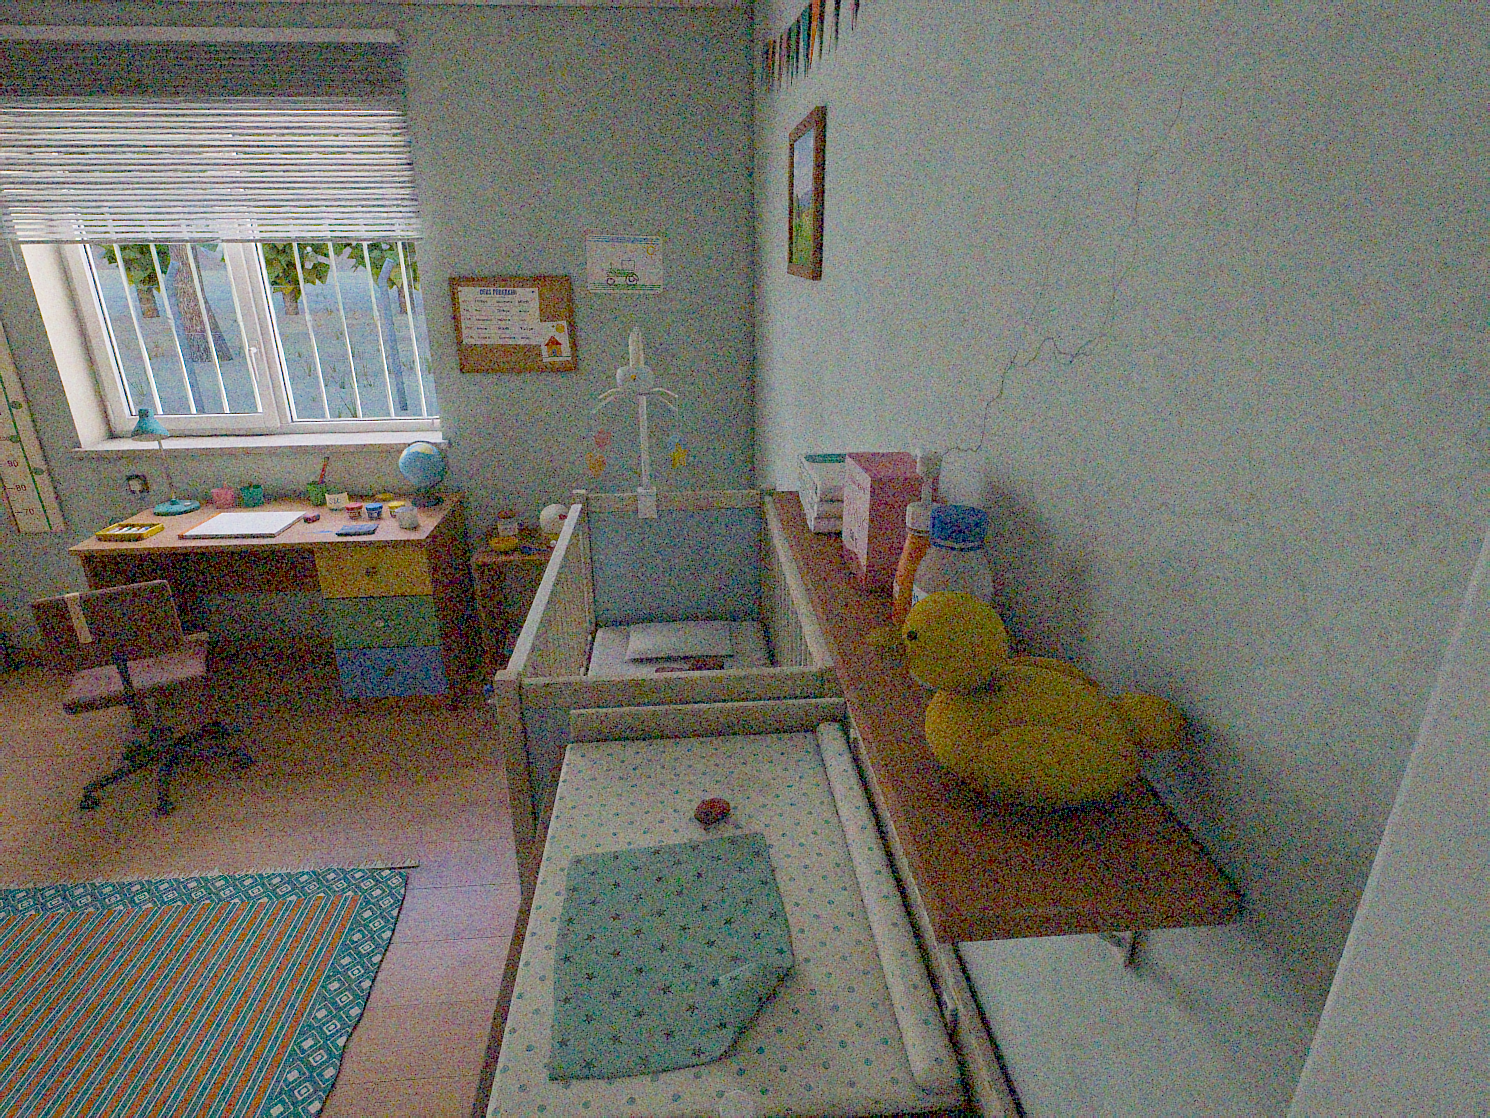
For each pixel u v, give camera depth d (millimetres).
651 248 3125
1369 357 354
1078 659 629
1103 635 590
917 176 1003
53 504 3293
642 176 3035
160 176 2883
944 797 522
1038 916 434
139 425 2913
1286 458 405
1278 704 416
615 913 1054
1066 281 628
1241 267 432
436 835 2506
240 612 3532
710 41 2896
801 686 1551
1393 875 106
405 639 3030
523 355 3218
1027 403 706
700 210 3092
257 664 3542
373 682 3083
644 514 2648
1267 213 412
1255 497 428
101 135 3004
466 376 3247
